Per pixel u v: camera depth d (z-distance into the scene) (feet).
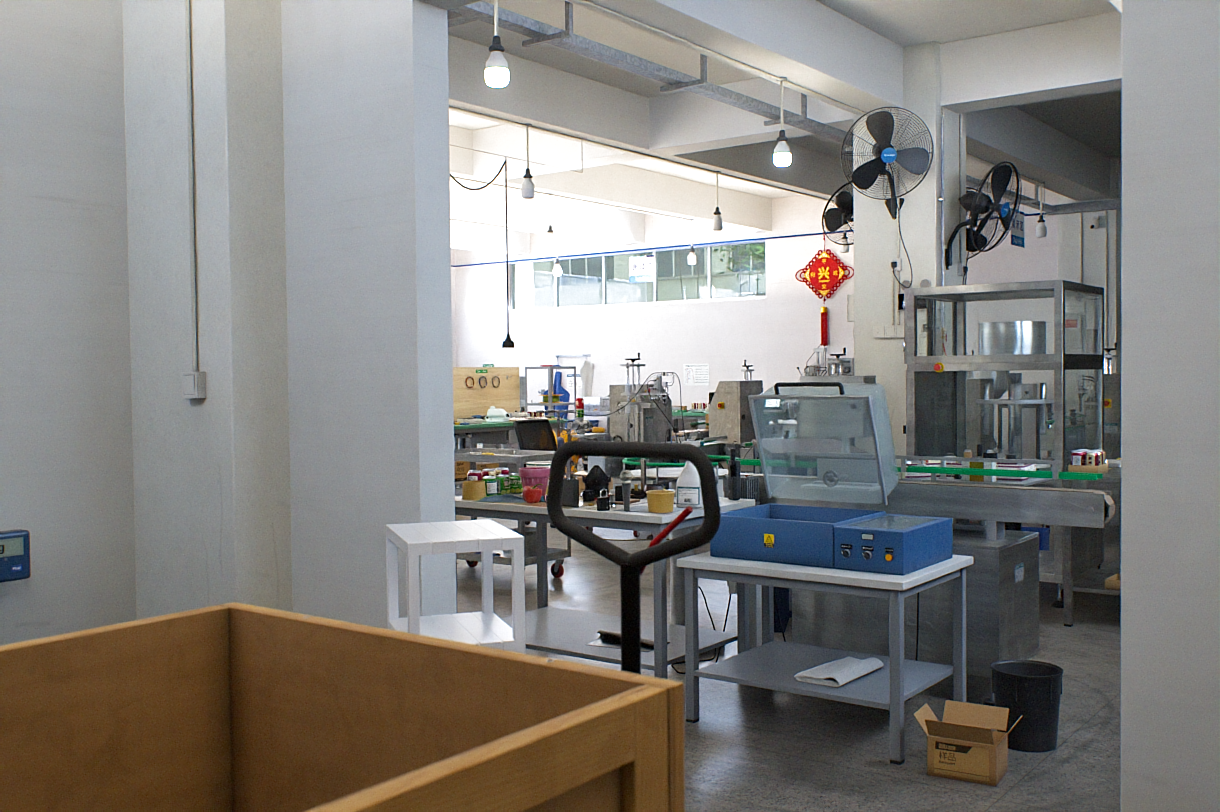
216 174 12.300
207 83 12.346
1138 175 7.549
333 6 12.192
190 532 12.781
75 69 12.840
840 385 14.598
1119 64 24.509
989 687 15.971
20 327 12.386
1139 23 7.518
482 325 60.948
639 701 3.921
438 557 11.848
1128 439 7.634
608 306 56.300
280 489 12.758
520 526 23.669
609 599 22.512
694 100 30.844
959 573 14.320
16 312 12.351
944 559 14.099
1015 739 13.297
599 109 29.981
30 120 12.451
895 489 16.195
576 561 27.133
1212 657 7.374
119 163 13.261
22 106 12.382
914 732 14.022
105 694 5.085
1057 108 33.627
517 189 37.925
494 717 4.560
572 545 29.680
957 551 15.192
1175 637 7.500
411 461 11.695
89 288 12.990
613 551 6.121
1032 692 13.166
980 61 26.264
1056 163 36.564
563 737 3.601
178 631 5.365
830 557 13.649
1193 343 7.385
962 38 26.422
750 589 16.586
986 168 43.511
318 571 12.615
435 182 11.768
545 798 3.535
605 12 19.659
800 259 49.753
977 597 15.052
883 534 13.243
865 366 27.840
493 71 17.132
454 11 18.353
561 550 25.082
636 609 6.068
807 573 13.396
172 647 5.341
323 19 12.293
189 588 12.825
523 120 27.926
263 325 12.563
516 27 19.234
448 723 4.714
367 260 11.995
